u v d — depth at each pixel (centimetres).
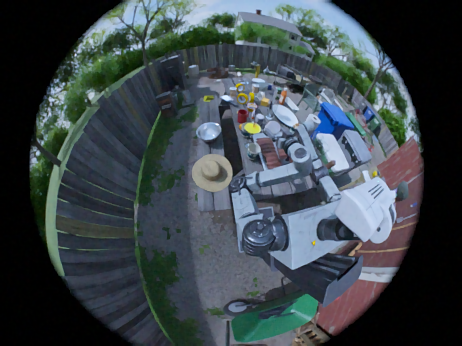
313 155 50.4
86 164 52.0
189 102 226.6
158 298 68.5
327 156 74.9
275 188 65.5
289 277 22.8
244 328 29.7
